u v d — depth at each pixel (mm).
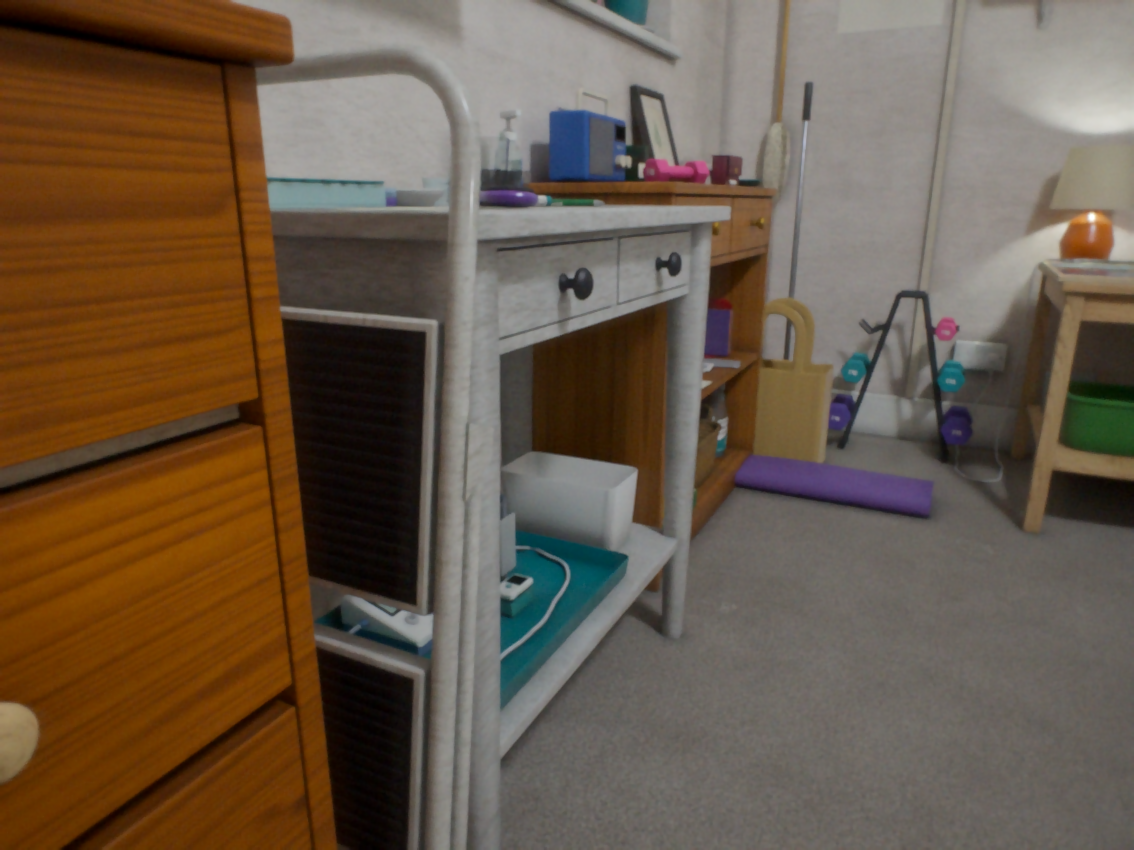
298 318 644
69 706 352
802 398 2208
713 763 1091
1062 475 2242
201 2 347
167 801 409
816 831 973
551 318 806
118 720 376
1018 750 1118
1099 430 1859
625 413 1495
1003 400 2443
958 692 1250
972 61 2255
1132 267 1940
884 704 1220
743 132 2592
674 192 1336
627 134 1920
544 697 919
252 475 431
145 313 361
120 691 375
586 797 1028
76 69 320
